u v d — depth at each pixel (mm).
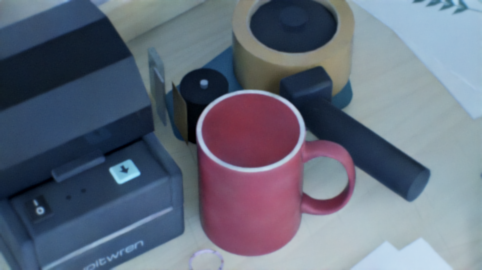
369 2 1251
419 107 1171
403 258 1063
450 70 1195
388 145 1087
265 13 1177
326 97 1128
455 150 1139
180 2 1235
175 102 1130
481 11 1244
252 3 1178
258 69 1145
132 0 1193
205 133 1020
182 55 1211
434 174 1121
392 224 1087
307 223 1088
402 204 1101
